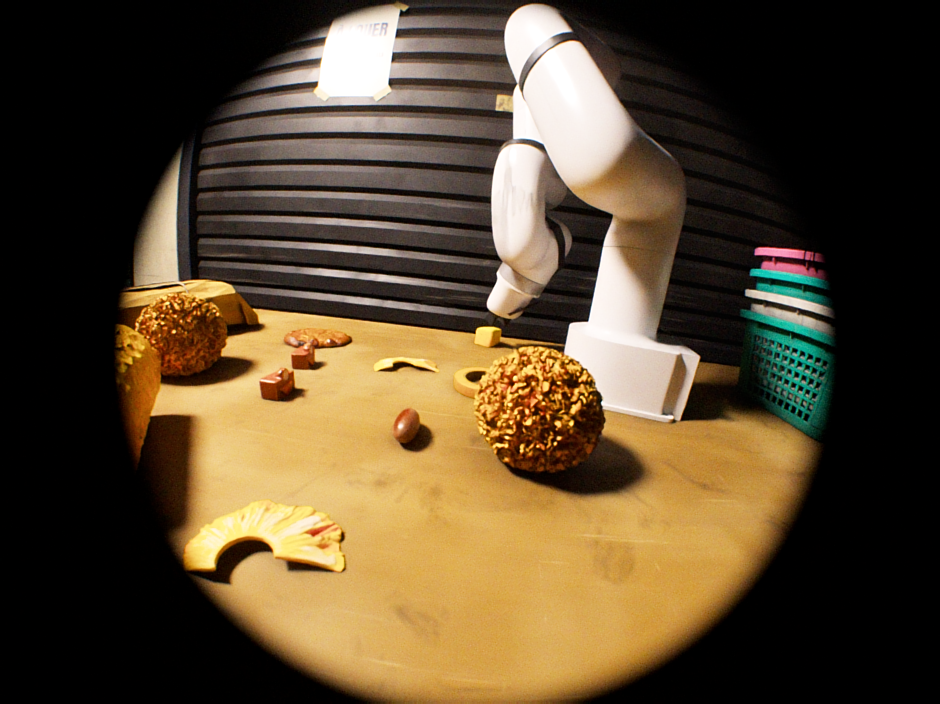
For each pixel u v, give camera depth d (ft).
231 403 0.872
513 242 1.314
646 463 0.822
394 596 0.425
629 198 0.890
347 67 2.490
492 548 0.529
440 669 0.335
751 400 1.352
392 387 1.120
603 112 0.775
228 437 0.719
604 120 0.776
